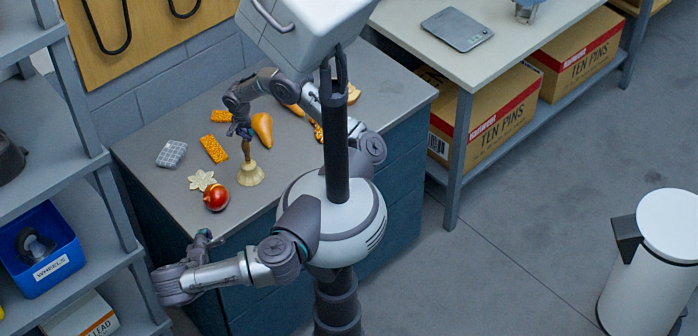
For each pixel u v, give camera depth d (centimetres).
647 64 392.6
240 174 225.4
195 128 241.3
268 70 185.3
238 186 224.9
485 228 321.2
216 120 242.4
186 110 247.0
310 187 172.9
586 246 314.0
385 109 246.3
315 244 166.4
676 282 246.9
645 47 402.2
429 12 284.3
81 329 218.9
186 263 181.0
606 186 336.0
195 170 229.3
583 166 344.2
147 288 217.4
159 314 228.6
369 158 181.2
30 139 180.2
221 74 255.0
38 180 171.2
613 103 372.3
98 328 223.3
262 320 258.2
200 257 186.2
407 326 289.9
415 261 310.3
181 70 241.2
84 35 205.6
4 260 201.2
